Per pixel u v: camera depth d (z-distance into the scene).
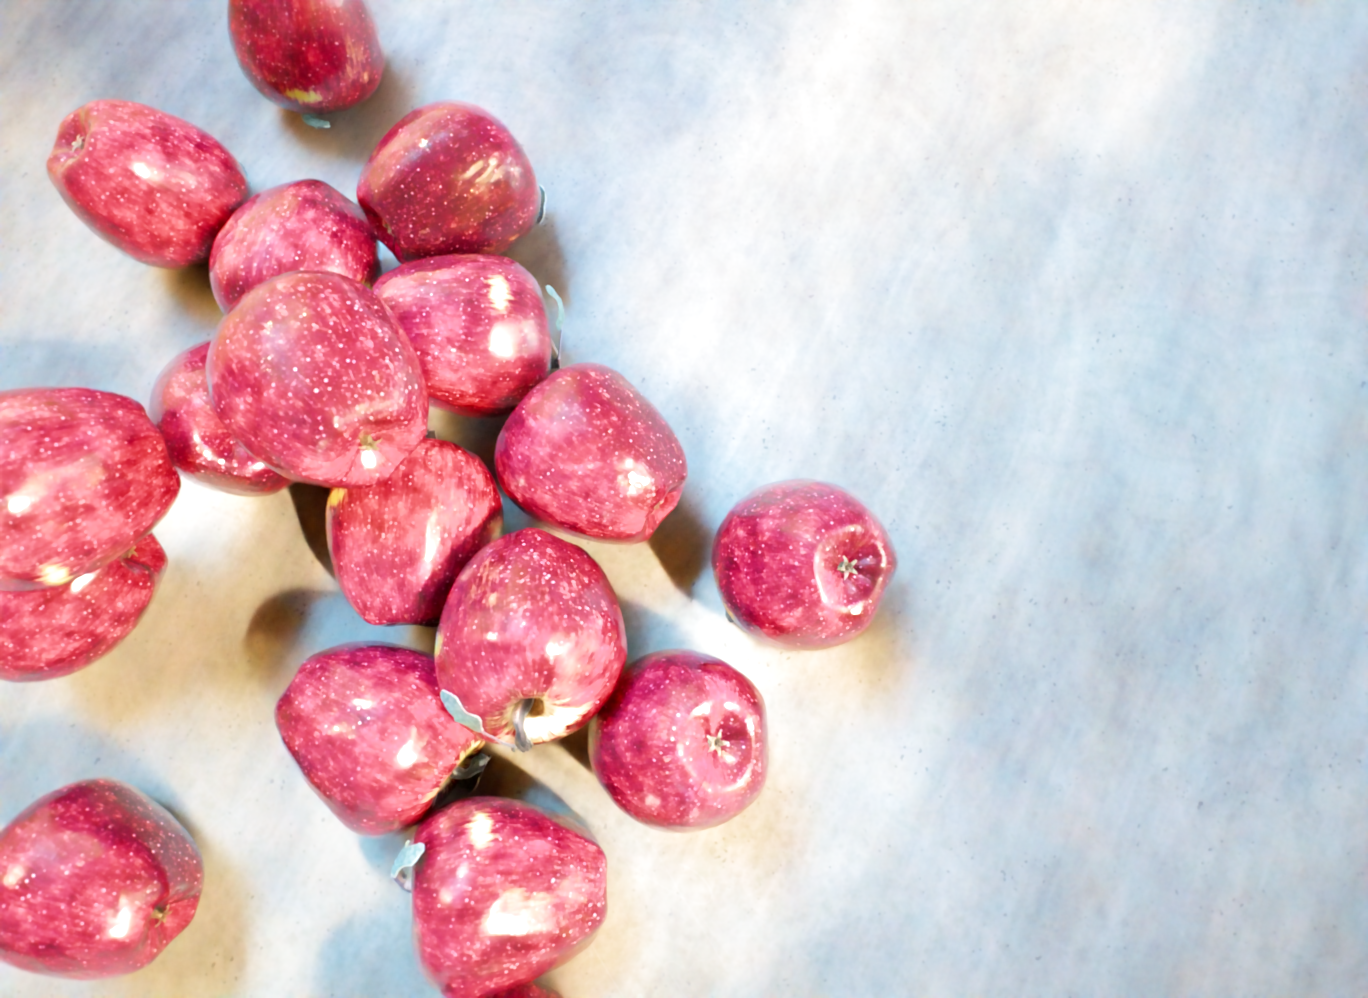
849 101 0.420
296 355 0.259
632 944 0.344
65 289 0.407
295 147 0.420
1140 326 0.394
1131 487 0.379
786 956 0.342
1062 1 0.431
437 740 0.301
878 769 0.356
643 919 0.346
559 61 0.427
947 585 0.371
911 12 0.430
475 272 0.329
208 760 0.361
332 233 0.344
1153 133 0.415
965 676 0.363
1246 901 0.343
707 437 0.386
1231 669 0.362
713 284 0.401
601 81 0.425
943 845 0.349
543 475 0.315
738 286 0.401
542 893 0.288
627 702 0.301
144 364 0.398
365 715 0.293
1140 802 0.352
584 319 0.399
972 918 0.344
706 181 0.412
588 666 0.281
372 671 0.305
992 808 0.352
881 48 0.426
